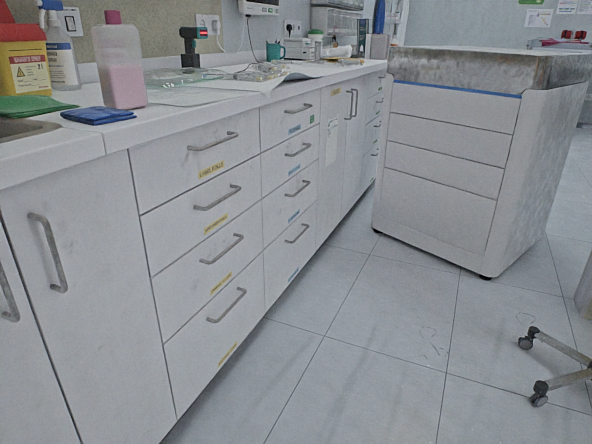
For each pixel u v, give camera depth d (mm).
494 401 1241
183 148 871
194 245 977
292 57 2280
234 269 1187
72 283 669
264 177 1255
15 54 881
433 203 1941
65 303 663
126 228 761
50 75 1073
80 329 702
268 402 1231
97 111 733
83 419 744
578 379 1197
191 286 998
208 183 983
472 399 1248
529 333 1417
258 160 1198
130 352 834
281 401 1235
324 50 2441
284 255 1531
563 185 3082
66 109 822
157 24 1477
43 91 964
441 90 1747
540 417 1186
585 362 1261
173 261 922
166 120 771
